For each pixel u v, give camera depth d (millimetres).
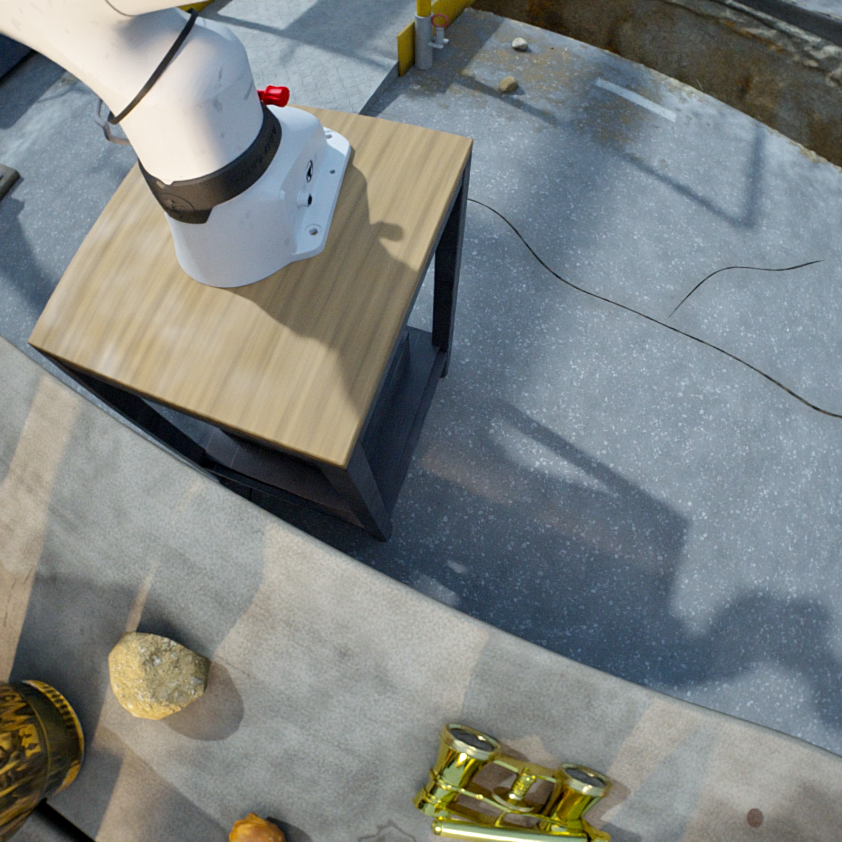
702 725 245
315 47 1506
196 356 498
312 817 231
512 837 196
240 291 522
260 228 477
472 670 262
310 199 511
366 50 1490
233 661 262
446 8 1533
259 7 1620
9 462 298
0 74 1609
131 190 575
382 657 264
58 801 225
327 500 940
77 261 541
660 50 2422
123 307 518
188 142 363
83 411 310
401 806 234
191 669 242
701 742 241
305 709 254
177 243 501
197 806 230
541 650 266
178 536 285
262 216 467
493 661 263
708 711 249
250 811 230
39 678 250
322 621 271
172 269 533
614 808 230
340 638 268
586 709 252
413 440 993
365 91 1442
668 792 232
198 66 324
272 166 453
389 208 555
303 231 534
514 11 2585
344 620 271
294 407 480
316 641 267
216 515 290
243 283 521
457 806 218
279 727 250
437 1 1451
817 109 2148
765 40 2038
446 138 591
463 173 607
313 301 517
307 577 279
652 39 2411
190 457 922
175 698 228
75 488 293
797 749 235
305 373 491
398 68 1491
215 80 335
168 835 222
